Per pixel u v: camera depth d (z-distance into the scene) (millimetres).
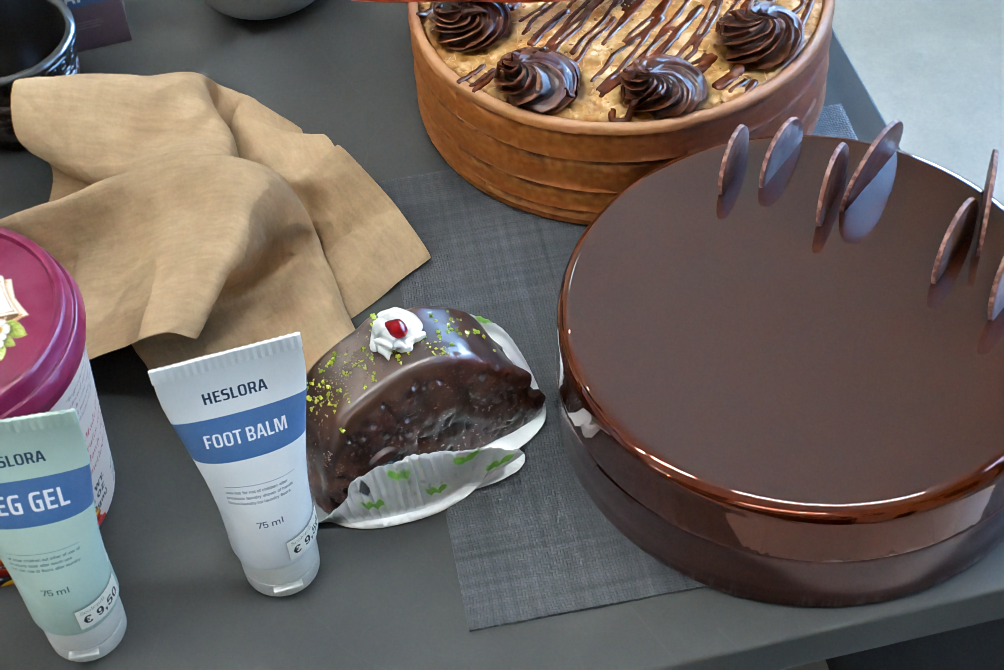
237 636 682
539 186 806
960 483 635
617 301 701
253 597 693
